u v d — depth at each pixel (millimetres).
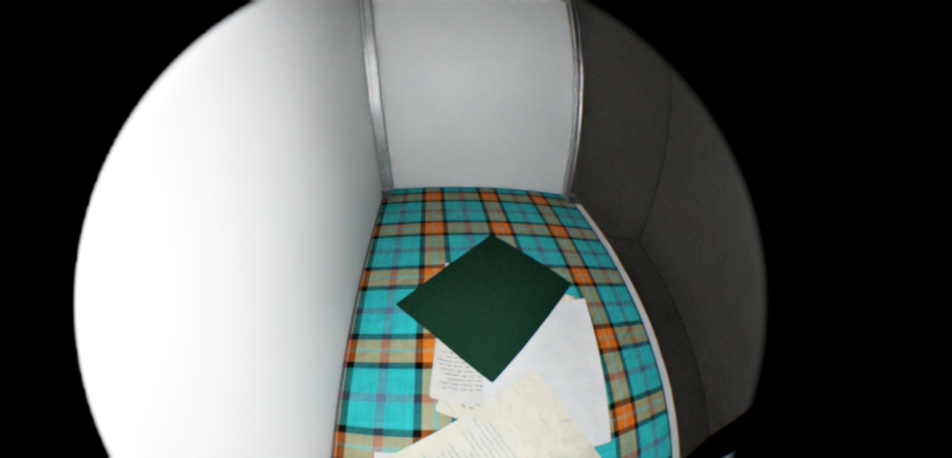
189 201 100
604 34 406
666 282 1437
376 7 256
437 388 366
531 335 416
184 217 99
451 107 547
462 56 409
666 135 867
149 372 68
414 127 602
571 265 517
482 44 366
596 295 460
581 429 303
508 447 307
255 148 161
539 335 415
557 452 288
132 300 59
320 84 243
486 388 367
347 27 242
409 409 358
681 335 1145
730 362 529
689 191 874
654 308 1337
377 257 563
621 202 1564
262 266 204
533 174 691
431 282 505
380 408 361
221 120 102
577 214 653
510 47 358
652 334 384
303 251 286
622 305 437
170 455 63
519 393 356
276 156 199
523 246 561
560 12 181
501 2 215
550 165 655
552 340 406
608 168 1363
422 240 589
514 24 281
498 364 389
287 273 251
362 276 530
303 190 271
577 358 379
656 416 273
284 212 235
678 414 805
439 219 639
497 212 652
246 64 91
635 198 1488
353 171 456
